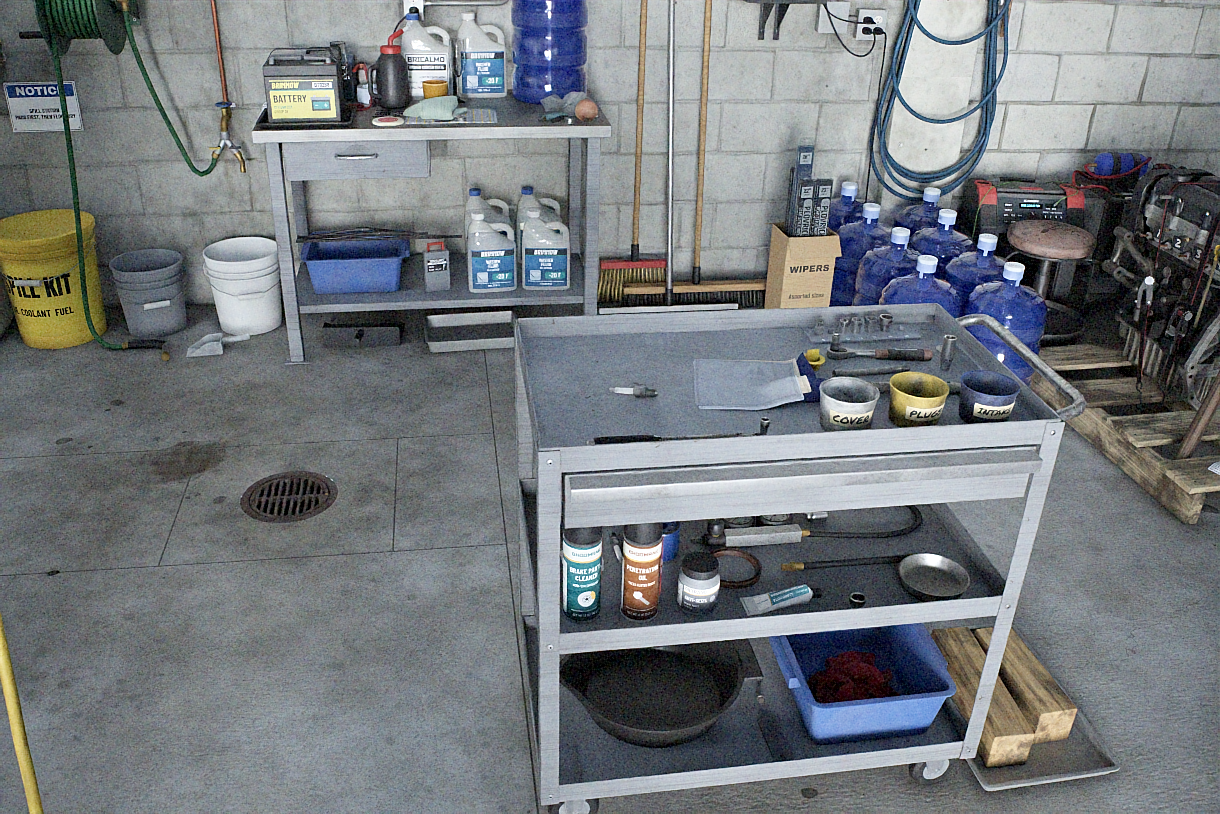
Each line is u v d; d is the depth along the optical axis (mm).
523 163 4119
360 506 2958
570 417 1715
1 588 2584
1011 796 2099
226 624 2497
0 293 3834
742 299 4290
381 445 3256
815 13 4017
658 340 1989
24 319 3744
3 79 3677
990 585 1922
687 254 4405
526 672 2188
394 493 3021
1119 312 3613
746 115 4164
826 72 4132
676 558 1975
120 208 3955
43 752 2124
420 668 2387
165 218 3999
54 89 3715
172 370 3667
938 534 2066
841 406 1651
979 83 4248
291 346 3716
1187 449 3101
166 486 3016
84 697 2267
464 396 3556
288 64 3296
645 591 1777
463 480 3092
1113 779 2141
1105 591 2700
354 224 4127
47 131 3783
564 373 1855
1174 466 3027
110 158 3864
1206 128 4499
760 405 1758
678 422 1710
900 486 1681
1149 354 3522
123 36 3531
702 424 1706
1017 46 4202
